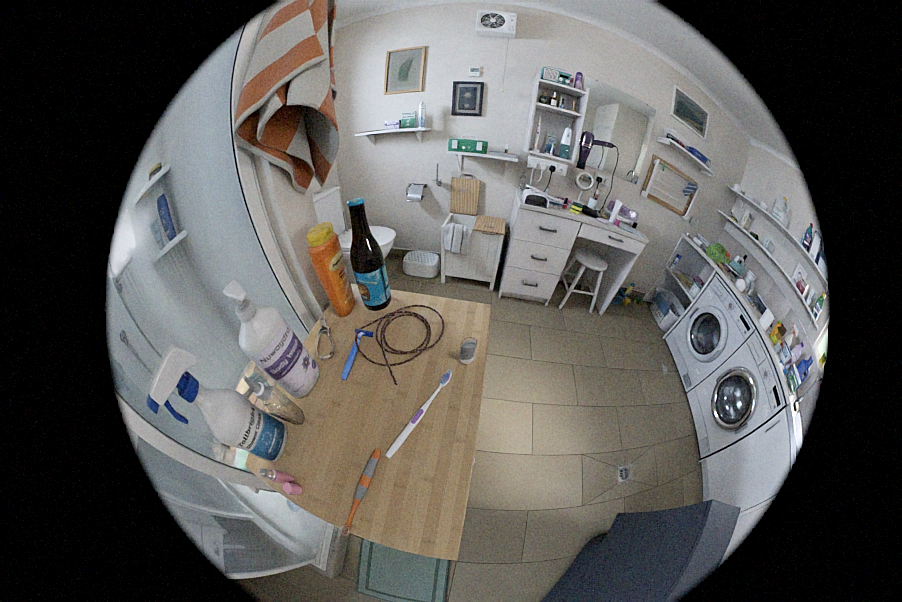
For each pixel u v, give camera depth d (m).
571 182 1.352
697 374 1.046
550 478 0.834
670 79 0.434
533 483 0.819
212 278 0.491
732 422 0.535
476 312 0.509
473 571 0.477
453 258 1.645
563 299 1.674
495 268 1.648
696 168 0.873
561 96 0.868
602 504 0.689
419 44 0.705
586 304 1.795
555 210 1.154
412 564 0.479
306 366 0.310
